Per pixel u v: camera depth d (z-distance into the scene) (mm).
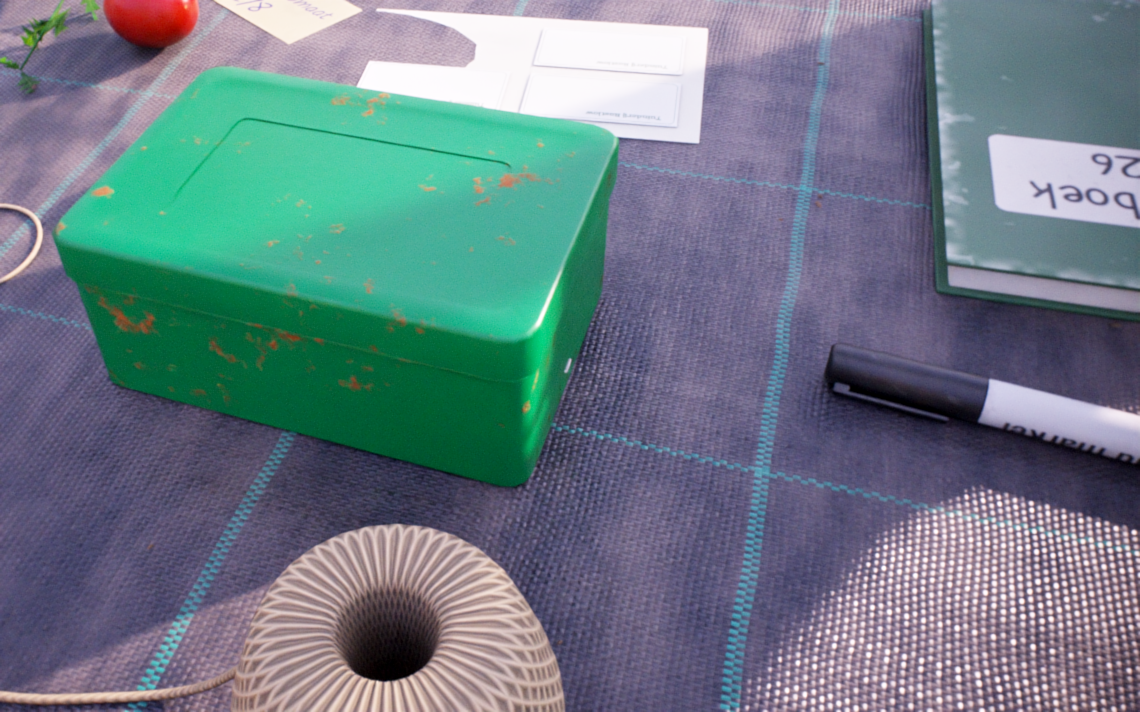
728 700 300
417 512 351
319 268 335
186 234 351
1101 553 327
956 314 402
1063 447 356
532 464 354
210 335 357
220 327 352
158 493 362
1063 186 427
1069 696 295
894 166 468
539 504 351
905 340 394
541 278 325
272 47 569
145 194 367
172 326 361
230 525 351
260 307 335
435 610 248
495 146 376
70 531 353
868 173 465
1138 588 318
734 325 404
